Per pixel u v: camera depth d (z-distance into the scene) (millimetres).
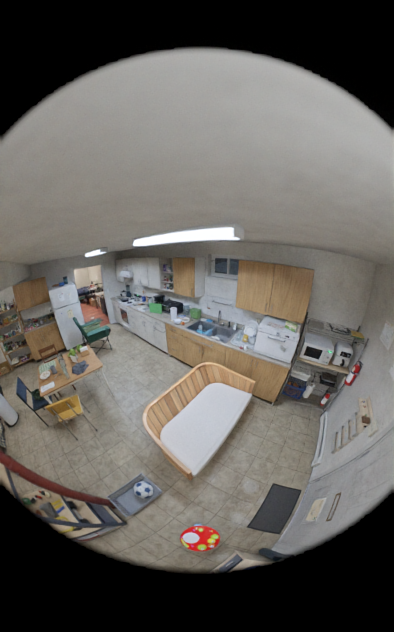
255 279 2001
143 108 67
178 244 3031
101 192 304
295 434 1497
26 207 185
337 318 1678
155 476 1065
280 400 2143
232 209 575
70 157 114
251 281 2044
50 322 2682
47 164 95
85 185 235
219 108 77
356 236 498
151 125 105
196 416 1578
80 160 136
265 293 1972
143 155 183
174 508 690
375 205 164
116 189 311
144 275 3495
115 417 1787
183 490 927
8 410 806
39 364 2388
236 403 1756
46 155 73
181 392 1752
